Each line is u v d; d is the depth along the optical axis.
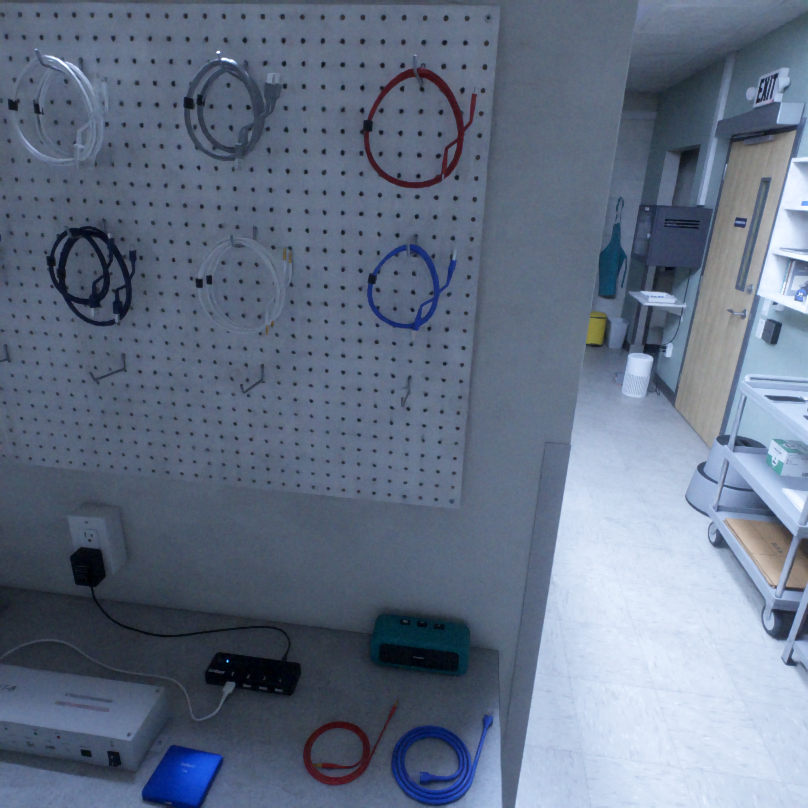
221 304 0.849
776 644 2.310
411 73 0.678
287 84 0.733
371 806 0.768
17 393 0.952
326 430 0.900
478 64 0.697
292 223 0.794
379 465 0.909
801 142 3.221
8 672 0.876
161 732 0.858
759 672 2.170
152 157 0.788
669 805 1.684
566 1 0.683
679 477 3.647
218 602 1.085
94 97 0.736
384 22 0.695
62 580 1.118
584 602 2.502
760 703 2.037
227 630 1.055
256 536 1.019
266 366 0.875
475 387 0.867
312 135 0.751
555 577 2.656
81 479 1.026
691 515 3.218
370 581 1.020
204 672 0.964
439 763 0.828
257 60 0.728
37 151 0.743
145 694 0.849
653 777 1.763
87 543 1.017
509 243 0.788
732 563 2.810
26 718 0.804
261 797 0.773
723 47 4.105
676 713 1.984
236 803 0.765
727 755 1.842
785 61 3.476
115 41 0.742
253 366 0.878
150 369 0.903
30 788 0.773
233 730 0.865
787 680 2.139
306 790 0.784
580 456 3.880
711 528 2.961
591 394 5.078
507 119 0.735
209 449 0.968
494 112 0.734
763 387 2.687
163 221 0.817
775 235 2.963
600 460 3.834
